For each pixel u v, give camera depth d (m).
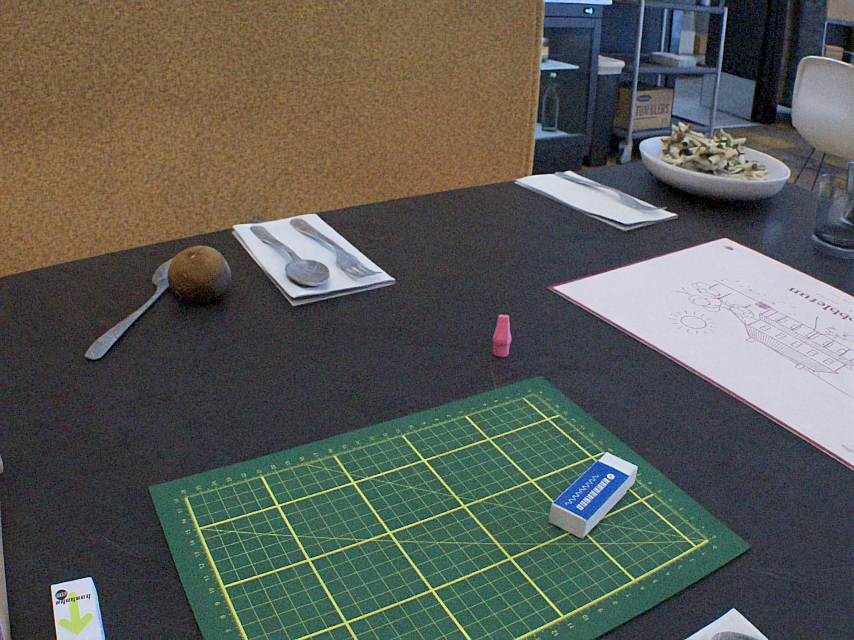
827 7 4.604
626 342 0.631
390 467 0.473
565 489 0.457
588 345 0.625
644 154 1.020
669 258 0.799
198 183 1.292
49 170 1.135
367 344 0.617
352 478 0.462
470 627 0.359
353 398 0.546
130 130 1.184
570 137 3.502
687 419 0.529
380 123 1.433
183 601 0.367
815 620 0.354
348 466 0.473
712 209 0.964
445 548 0.410
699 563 0.397
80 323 0.634
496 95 1.546
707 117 5.250
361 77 1.369
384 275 0.729
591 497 0.427
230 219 1.356
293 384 0.560
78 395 0.533
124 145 1.189
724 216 0.941
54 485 0.441
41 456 0.465
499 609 0.370
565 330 0.647
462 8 1.414
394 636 0.353
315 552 0.404
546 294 0.711
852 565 0.389
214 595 0.370
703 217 0.933
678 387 0.568
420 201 0.942
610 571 0.394
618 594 0.378
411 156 1.504
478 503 0.445
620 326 0.654
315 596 0.375
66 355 0.584
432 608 0.370
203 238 0.817
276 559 0.397
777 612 0.362
